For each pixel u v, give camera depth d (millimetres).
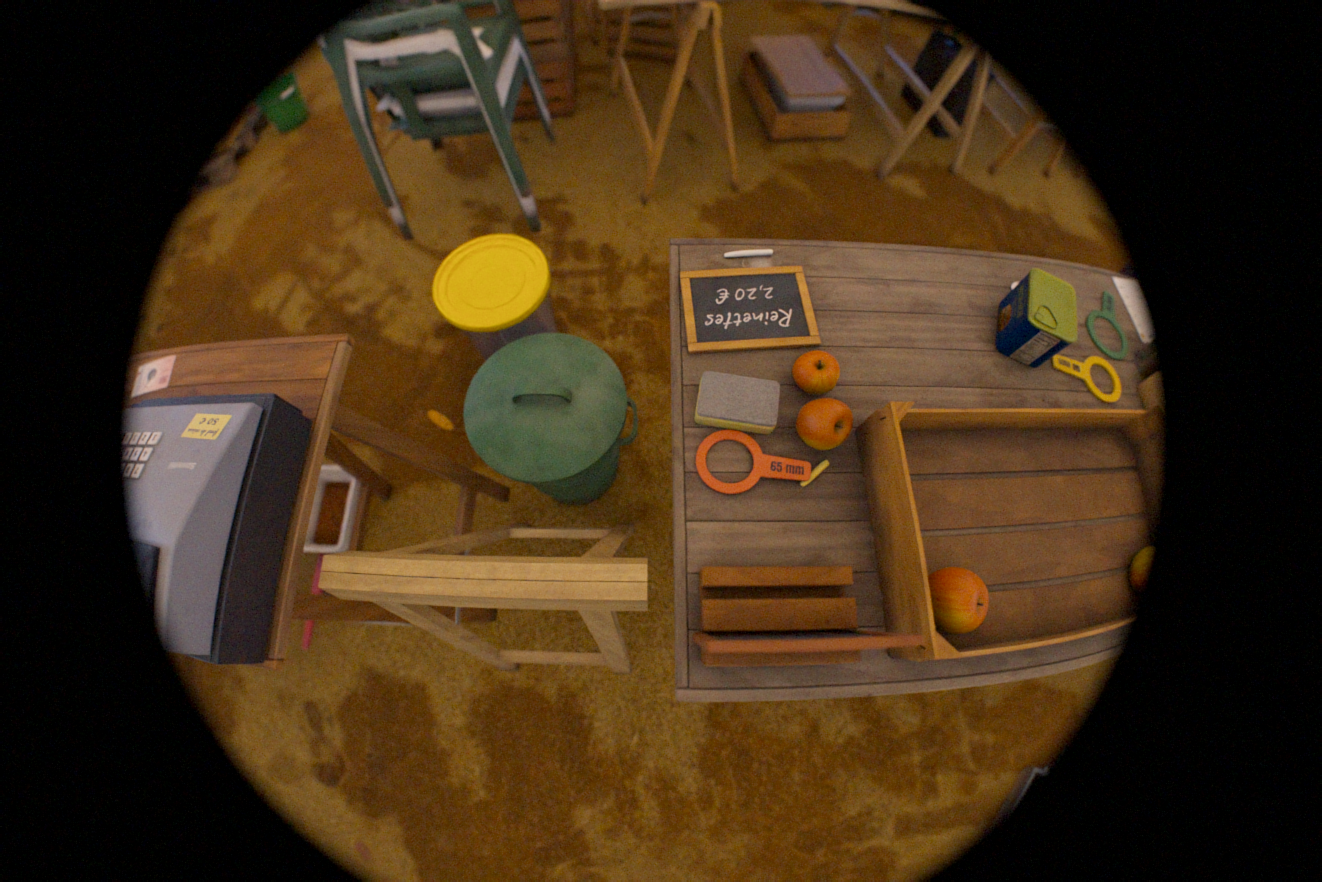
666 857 1042
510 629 1252
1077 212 1809
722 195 1809
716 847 1047
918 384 653
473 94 1321
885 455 543
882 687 513
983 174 1871
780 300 700
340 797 1086
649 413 1474
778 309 694
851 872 1004
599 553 695
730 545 578
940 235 1728
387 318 1634
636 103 1746
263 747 1124
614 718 1167
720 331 682
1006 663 514
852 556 569
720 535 583
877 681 517
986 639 522
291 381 679
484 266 1234
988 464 602
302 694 1186
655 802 1092
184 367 699
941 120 1771
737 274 716
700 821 1072
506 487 1377
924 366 663
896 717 1144
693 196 1809
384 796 1093
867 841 1033
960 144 1709
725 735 1146
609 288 1653
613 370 1000
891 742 1122
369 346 1593
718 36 1221
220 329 1654
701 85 1787
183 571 420
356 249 1765
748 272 716
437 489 1399
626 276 1670
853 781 1092
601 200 1812
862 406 642
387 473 1421
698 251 746
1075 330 585
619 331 1587
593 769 1123
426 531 1353
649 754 1134
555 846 1054
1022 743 1091
